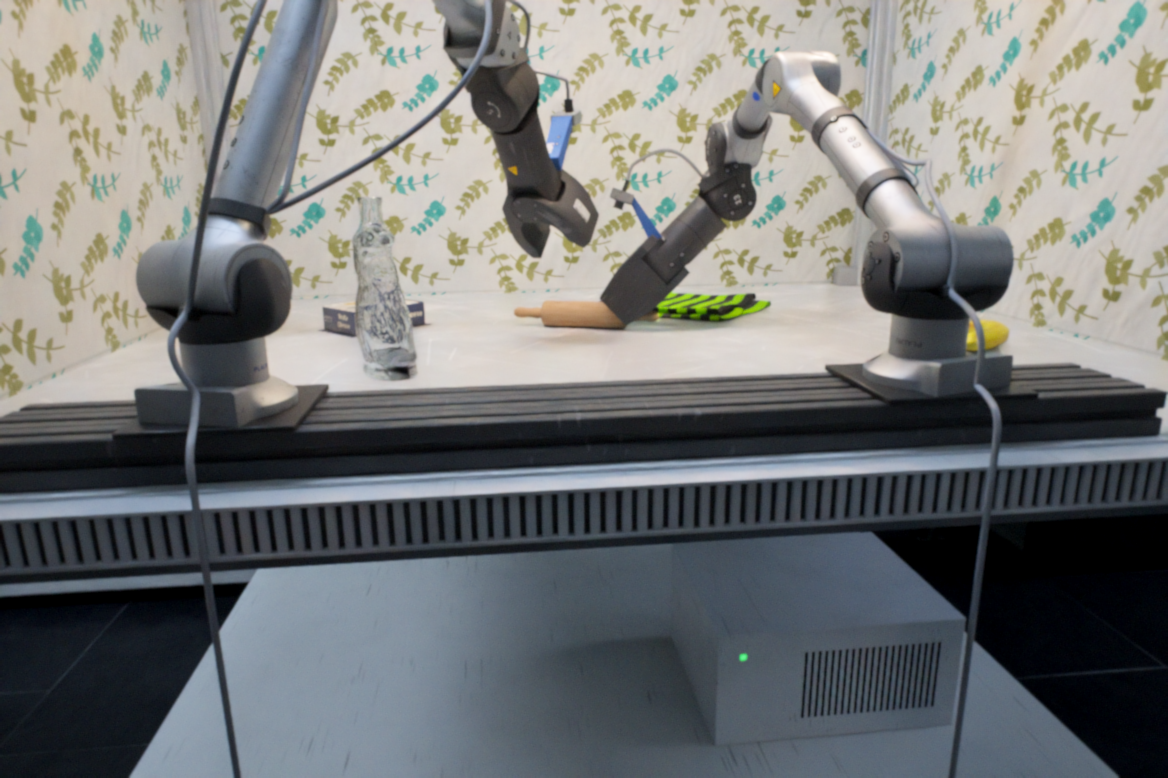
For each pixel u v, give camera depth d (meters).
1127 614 1.894
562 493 0.597
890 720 1.154
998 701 1.221
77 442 0.589
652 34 1.571
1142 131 0.994
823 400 0.673
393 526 0.593
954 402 0.654
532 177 1.013
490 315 1.386
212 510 0.570
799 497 0.621
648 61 1.584
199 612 1.960
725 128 1.115
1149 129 0.983
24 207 0.916
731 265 1.711
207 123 1.488
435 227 1.622
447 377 0.938
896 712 1.152
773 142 1.653
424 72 1.543
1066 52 1.119
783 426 0.651
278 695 1.259
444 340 1.165
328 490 0.600
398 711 1.217
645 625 1.445
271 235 1.590
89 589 1.973
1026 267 1.222
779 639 1.097
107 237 1.109
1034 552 2.027
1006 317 1.275
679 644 1.341
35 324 0.928
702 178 1.176
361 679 1.297
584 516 0.608
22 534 0.563
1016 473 0.637
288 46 0.649
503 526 0.600
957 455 0.657
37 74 0.953
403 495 0.588
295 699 1.249
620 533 0.611
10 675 1.714
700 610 1.183
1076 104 1.104
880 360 0.712
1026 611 1.913
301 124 0.630
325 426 0.614
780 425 0.649
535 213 1.045
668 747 1.131
